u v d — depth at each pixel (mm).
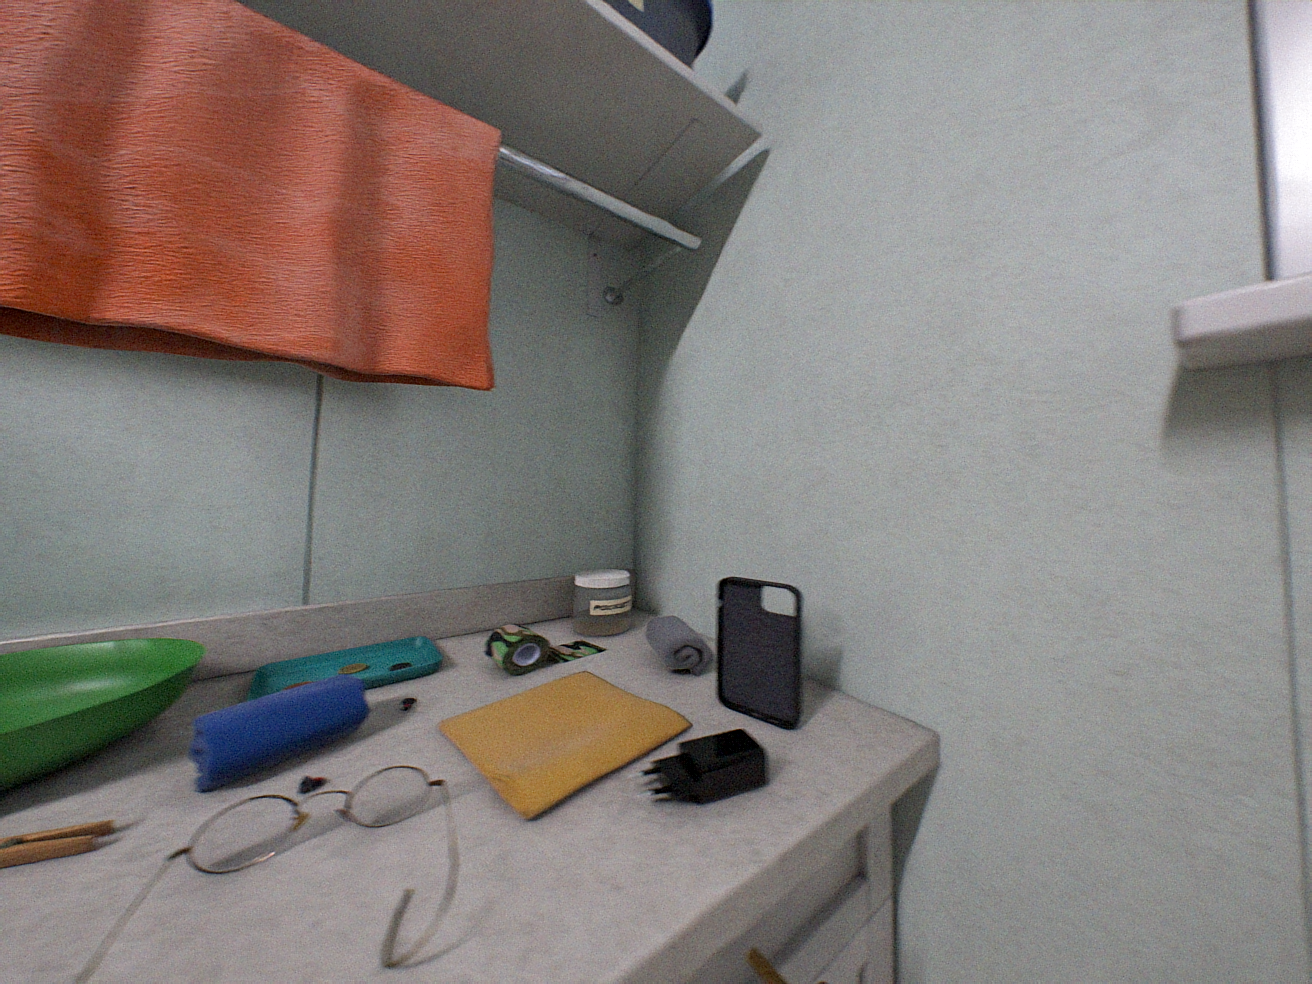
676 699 385
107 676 362
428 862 213
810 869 235
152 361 411
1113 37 278
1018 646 302
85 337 278
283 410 467
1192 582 241
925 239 367
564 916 187
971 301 336
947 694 336
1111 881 261
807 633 442
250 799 216
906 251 379
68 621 377
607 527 698
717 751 269
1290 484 217
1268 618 221
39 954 169
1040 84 308
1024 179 313
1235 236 235
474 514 578
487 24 384
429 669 428
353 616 483
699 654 440
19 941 174
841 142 438
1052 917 281
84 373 387
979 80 339
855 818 263
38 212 236
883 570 382
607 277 715
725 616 385
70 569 378
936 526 349
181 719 342
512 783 253
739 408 537
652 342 708
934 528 350
